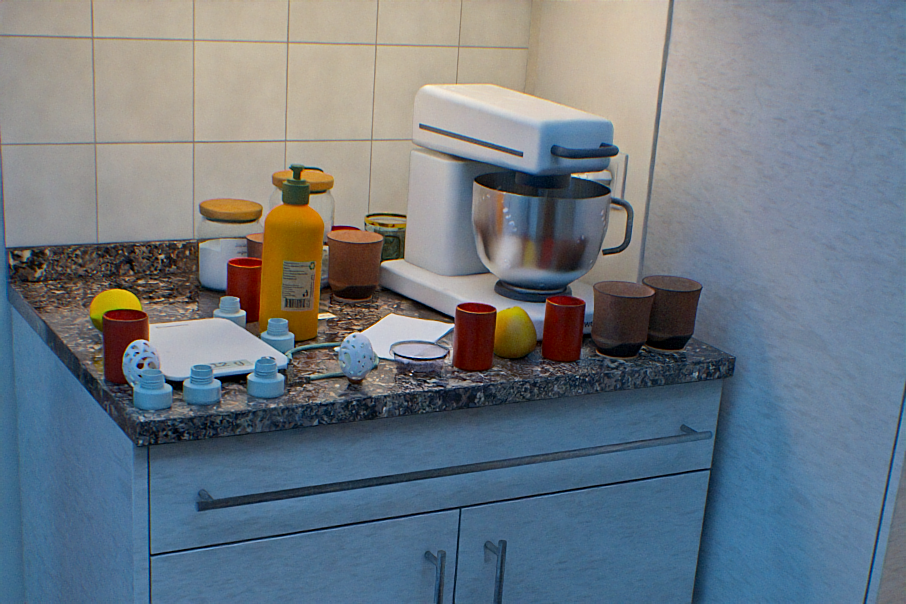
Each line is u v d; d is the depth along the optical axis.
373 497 1.834
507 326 1.918
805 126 1.898
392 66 2.297
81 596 1.950
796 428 1.984
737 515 2.119
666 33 2.130
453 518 1.910
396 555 1.885
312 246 1.901
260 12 2.159
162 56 2.110
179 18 2.102
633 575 2.114
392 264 2.214
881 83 1.773
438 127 2.119
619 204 2.074
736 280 2.057
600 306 1.955
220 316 1.962
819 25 1.853
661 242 2.199
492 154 2.030
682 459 2.081
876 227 1.810
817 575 1.983
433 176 2.141
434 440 1.850
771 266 1.989
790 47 1.904
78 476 1.882
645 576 2.127
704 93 2.068
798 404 1.975
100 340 1.882
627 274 2.285
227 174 2.223
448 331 2.032
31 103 2.041
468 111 2.057
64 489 1.961
